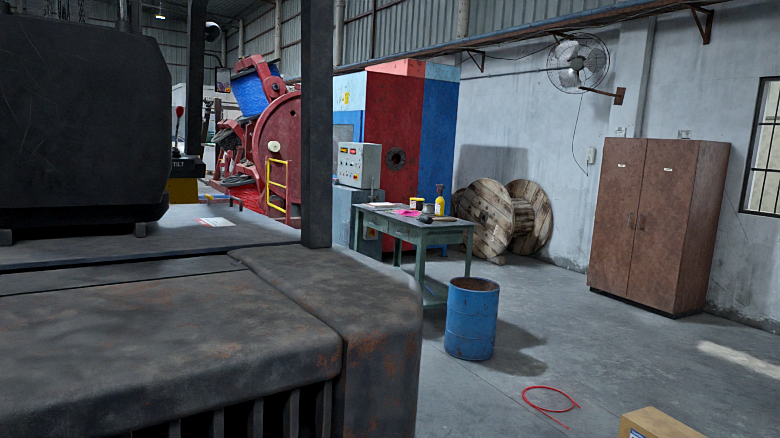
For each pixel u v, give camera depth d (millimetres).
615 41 5185
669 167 4178
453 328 3244
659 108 4801
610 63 5244
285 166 7596
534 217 6144
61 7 2507
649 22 4753
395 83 5343
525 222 6076
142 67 1210
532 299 4586
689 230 4111
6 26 1046
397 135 5464
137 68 1204
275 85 7578
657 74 4807
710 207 4221
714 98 4367
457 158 7540
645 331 3926
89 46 1139
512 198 6230
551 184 5984
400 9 9254
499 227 5795
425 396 2737
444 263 5752
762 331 4075
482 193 6034
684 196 4077
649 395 2890
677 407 2770
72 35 1116
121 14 2570
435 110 5664
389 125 5392
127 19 2665
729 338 3875
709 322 4224
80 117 1168
